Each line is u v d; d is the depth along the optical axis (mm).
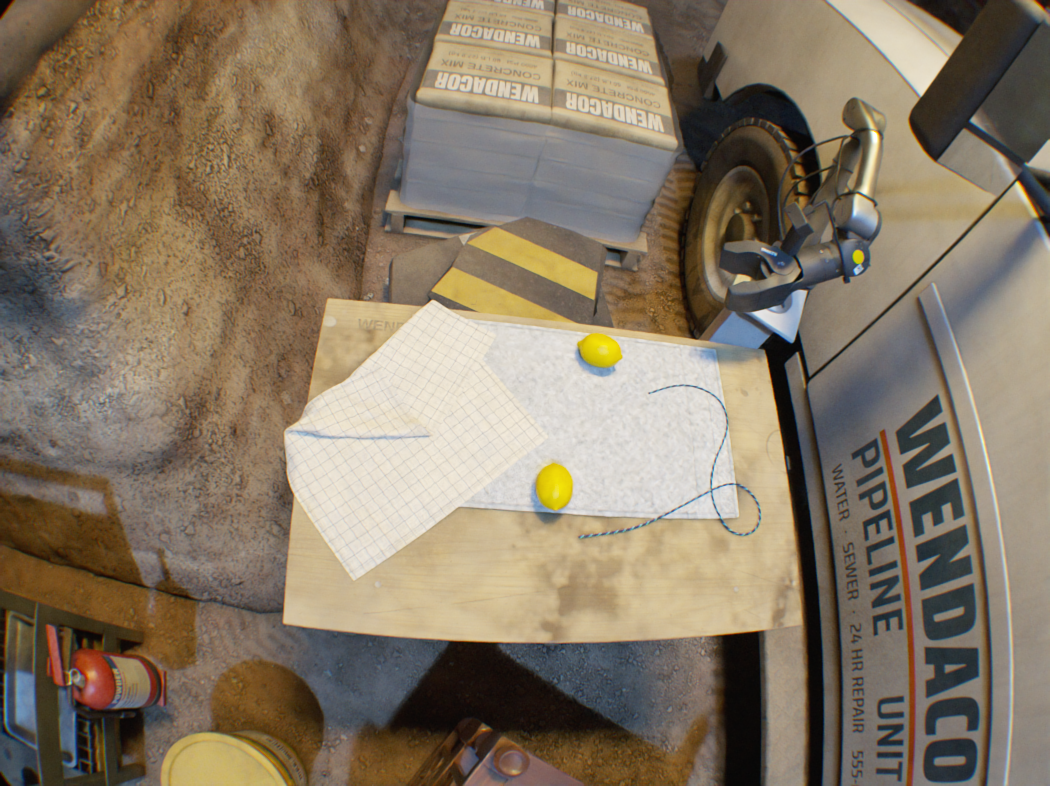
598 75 1742
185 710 1210
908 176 982
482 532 831
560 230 1778
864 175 858
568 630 792
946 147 566
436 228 2047
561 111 1602
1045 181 634
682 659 1582
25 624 946
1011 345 725
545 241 1746
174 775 857
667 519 898
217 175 1279
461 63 1629
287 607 722
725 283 1907
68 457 1081
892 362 1046
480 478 860
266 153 1459
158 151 1003
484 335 965
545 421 923
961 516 810
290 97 1567
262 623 1384
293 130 1579
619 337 1022
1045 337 645
